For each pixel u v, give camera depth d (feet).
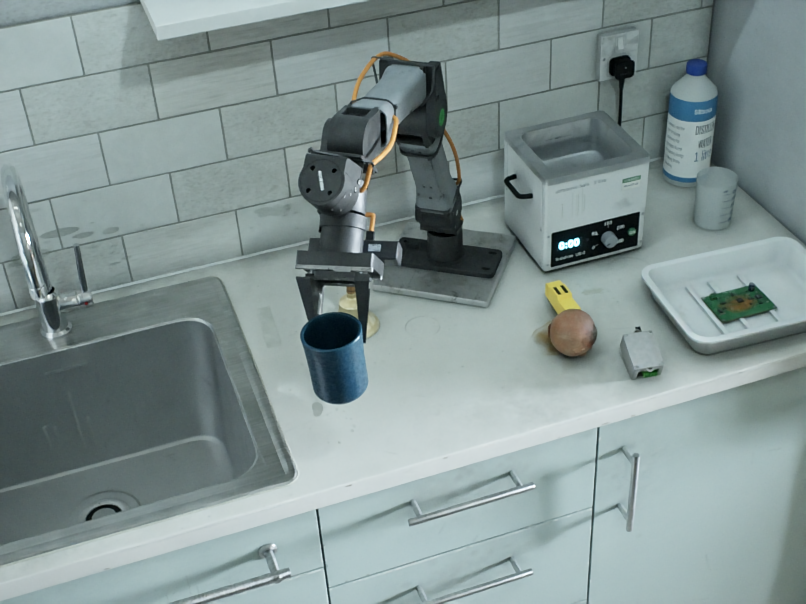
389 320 6.495
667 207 7.233
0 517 6.608
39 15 5.888
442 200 6.332
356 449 5.708
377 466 5.609
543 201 6.460
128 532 5.363
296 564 5.821
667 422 6.151
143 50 6.138
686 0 7.075
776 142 6.892
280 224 7.011
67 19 5.919
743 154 7.259
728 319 6.288
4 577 5.193
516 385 6.012
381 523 5.859
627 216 6.679
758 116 7.004
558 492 6.176
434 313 6.522
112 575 5.452
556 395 5.936
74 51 6.022
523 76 6.994
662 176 7.519
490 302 6.574
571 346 6.029
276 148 6.718
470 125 7.064
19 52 5.932
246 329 6.501
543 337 6.302
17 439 6.642
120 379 6.663
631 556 6.705
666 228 7.054
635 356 5.963
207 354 6.683
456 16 6.627
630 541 6.622
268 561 5.623
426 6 6.531
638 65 7.224
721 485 6.611
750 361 6.061
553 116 7.227
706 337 6.001
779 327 6.051
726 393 6.178
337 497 5.559
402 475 5.621
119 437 6.859
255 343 6.399
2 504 6.687
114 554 5.292
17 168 6.272
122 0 5.983
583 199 6.509
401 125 5.777
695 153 7.247
